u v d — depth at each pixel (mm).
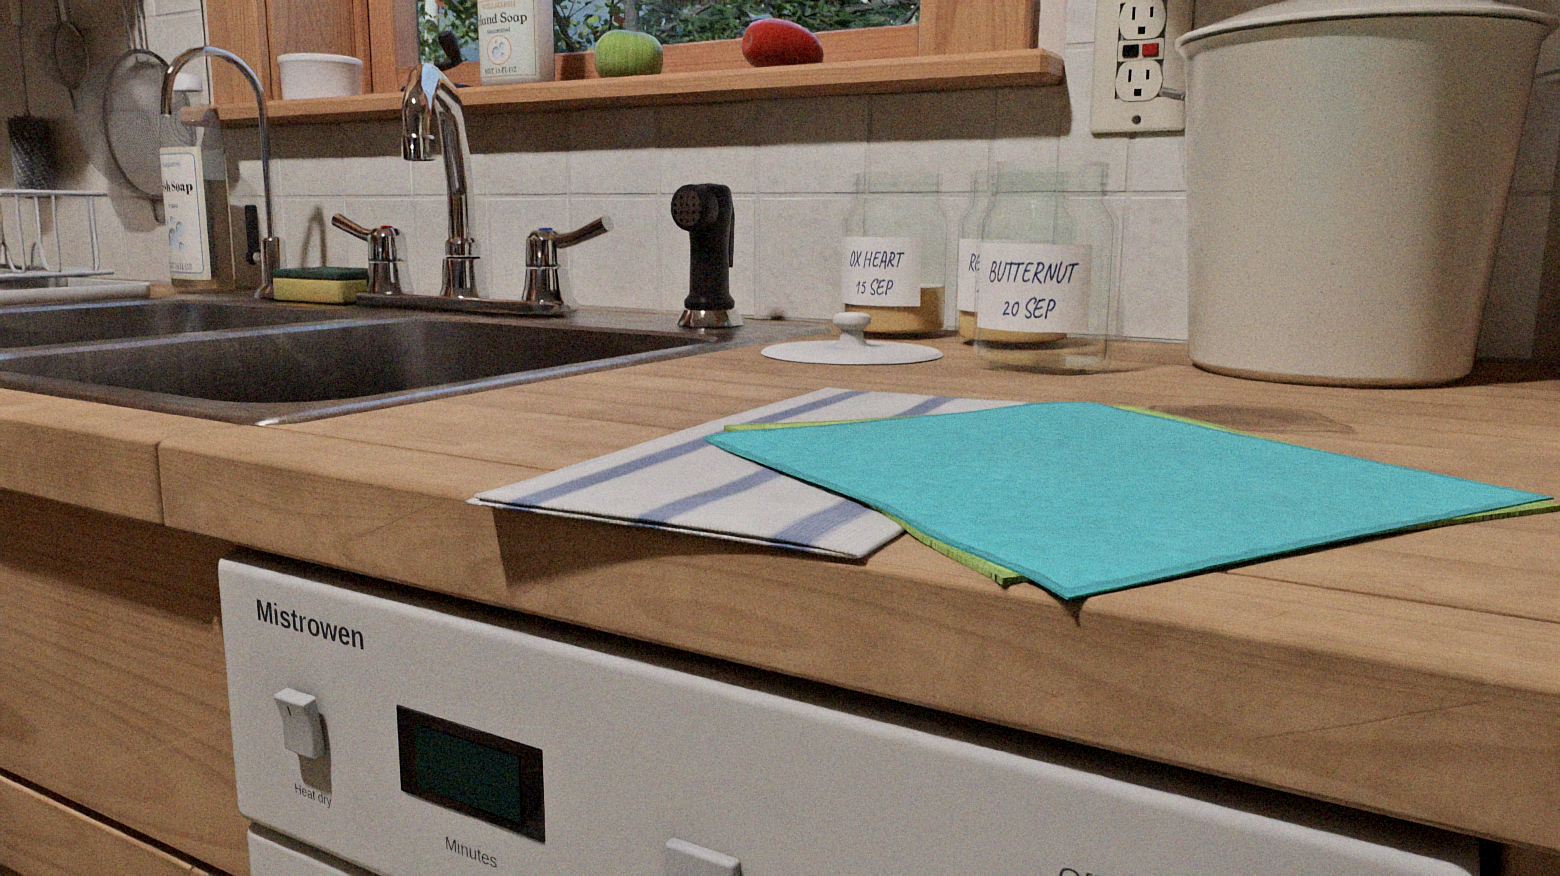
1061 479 399
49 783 601
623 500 362
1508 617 272
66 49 1531
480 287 1077
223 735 512
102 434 494
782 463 410
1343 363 632
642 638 358
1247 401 590
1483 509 361
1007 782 302
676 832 363
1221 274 669
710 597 339
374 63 1429
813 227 1006
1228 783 283
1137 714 279
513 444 468
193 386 846
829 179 991
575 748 380
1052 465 421
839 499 369
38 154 1561
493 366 997
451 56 1267
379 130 1258
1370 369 630
